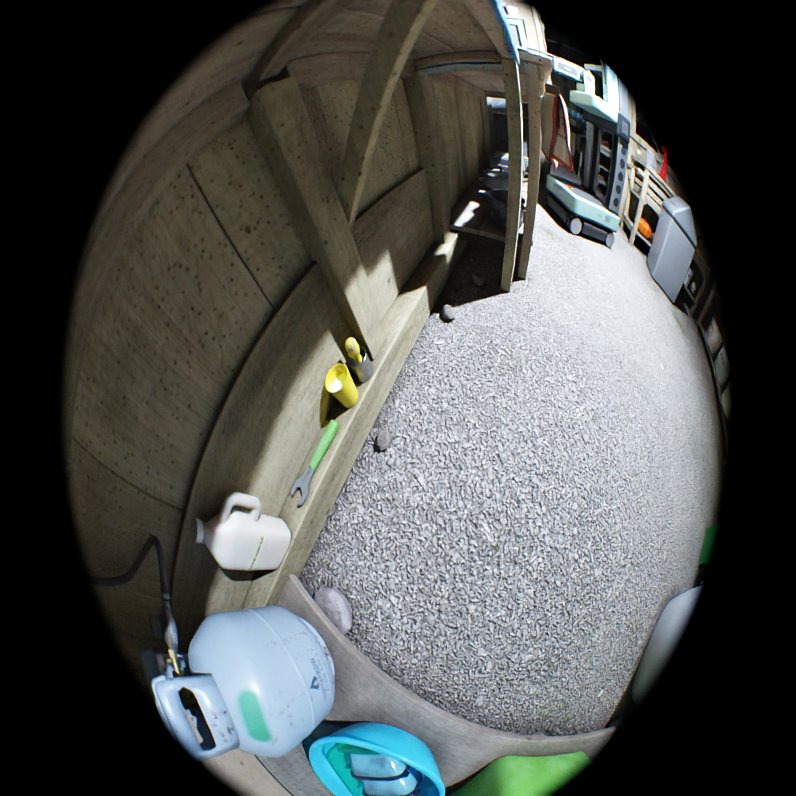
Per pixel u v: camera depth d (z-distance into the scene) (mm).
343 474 601
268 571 443
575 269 698
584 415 474
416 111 364
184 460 239
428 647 380
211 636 147
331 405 582
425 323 783
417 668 357
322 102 198
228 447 320
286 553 456
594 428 445
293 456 502
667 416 267
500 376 617
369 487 601
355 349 510
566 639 248
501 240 685
